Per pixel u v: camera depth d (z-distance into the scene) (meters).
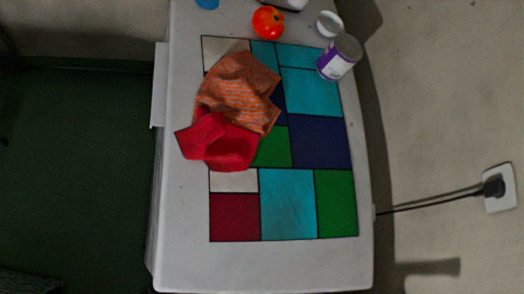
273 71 0.741
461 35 0.437
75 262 1.434
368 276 0.602
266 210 0.651
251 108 0.680
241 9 0.811
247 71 0.706
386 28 0.717
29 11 1.283
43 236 1.469
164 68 0.776
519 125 0.296
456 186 0.472
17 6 1.250
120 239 1.463
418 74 0.602
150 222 1.144
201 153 0.661
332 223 0.638
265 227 0.640
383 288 0.667
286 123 0.708
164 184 0.676
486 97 0.384
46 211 1.503
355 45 0.651
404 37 0.643
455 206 0.468
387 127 0.736
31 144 1.601
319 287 0.601
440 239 0.500
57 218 1.493
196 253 0.631
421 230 0.568
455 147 0.482
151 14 1.264
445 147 0.514
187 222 0.650
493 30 0.337
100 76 1.708
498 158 0.354
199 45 0.774
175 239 0.640
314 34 0.790
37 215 1.498
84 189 1.533
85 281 1.408
